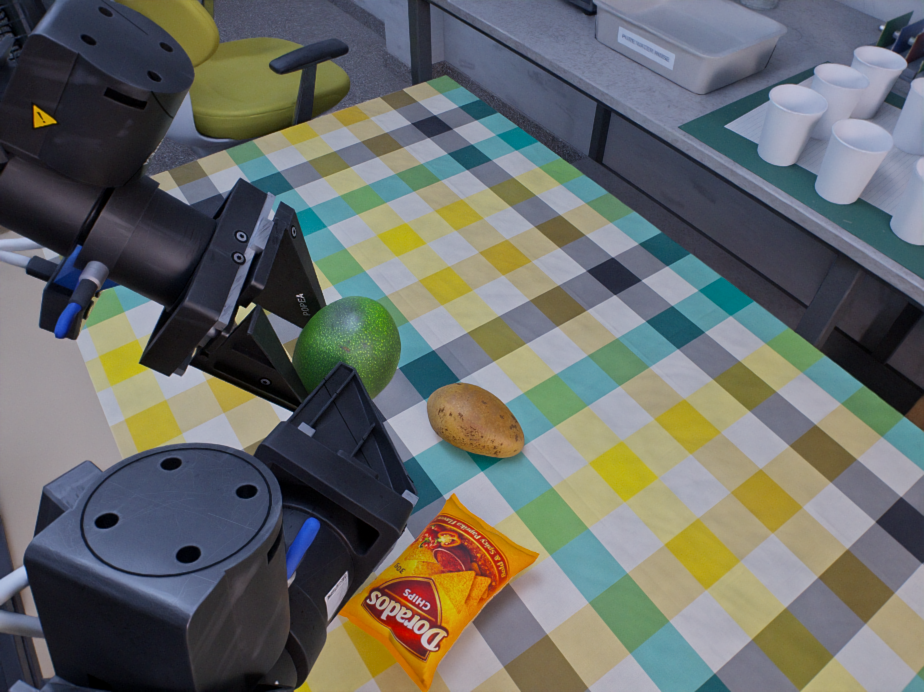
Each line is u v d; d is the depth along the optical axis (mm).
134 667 178
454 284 886
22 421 740
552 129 2465
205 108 1666
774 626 596
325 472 283
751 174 927
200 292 322
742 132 994
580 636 592
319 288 431
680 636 591
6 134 272
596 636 592
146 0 1394
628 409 755
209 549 181
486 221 973
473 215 982
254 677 205
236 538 185
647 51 1104
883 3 1278
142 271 332
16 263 377
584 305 862
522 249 933
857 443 725
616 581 625
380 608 556
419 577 562
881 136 842
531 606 610
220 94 1779
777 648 583
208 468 208
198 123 1688
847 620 598
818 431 736
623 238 950
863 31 1254
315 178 1041
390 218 976
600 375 787
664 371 792
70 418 743
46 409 751
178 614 163
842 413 752
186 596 166
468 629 596
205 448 216
